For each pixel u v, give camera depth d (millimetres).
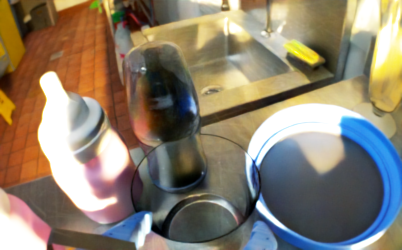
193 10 1297
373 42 344
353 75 450
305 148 284
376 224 191
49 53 2860
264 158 283
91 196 200
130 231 103
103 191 202
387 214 196
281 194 245
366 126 269
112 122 1735
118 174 208
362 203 220
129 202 234
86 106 190
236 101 428
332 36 432
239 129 324
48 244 71
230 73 726
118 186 213
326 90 368
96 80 2177
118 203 222
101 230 234
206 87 683
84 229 234
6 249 135
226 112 421
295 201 236
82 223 240
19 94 2209
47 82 159
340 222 211
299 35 534
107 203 213
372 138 263
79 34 3172
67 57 2656
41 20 3715
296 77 466
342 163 260
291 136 303
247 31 633
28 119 1871
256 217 235
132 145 1564
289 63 506
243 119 337
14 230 147
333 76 465
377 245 186
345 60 449
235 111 427
